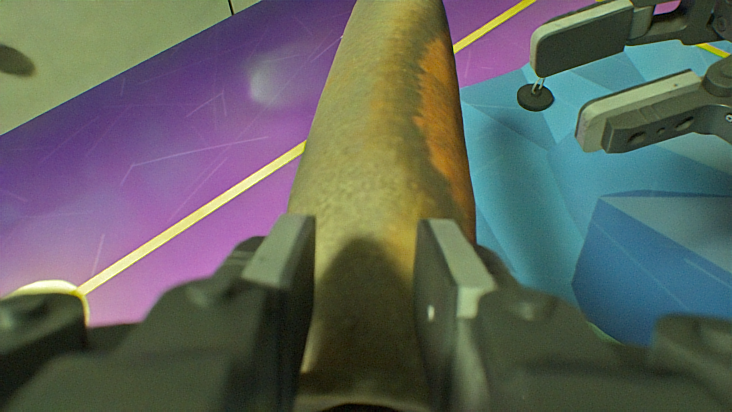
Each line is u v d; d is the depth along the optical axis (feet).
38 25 2.349
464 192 0.472
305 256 0.267
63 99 2.649
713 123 0.542
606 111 0.537
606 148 0.570
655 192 1.774
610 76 2.138
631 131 0.537
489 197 1.798
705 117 0.539
